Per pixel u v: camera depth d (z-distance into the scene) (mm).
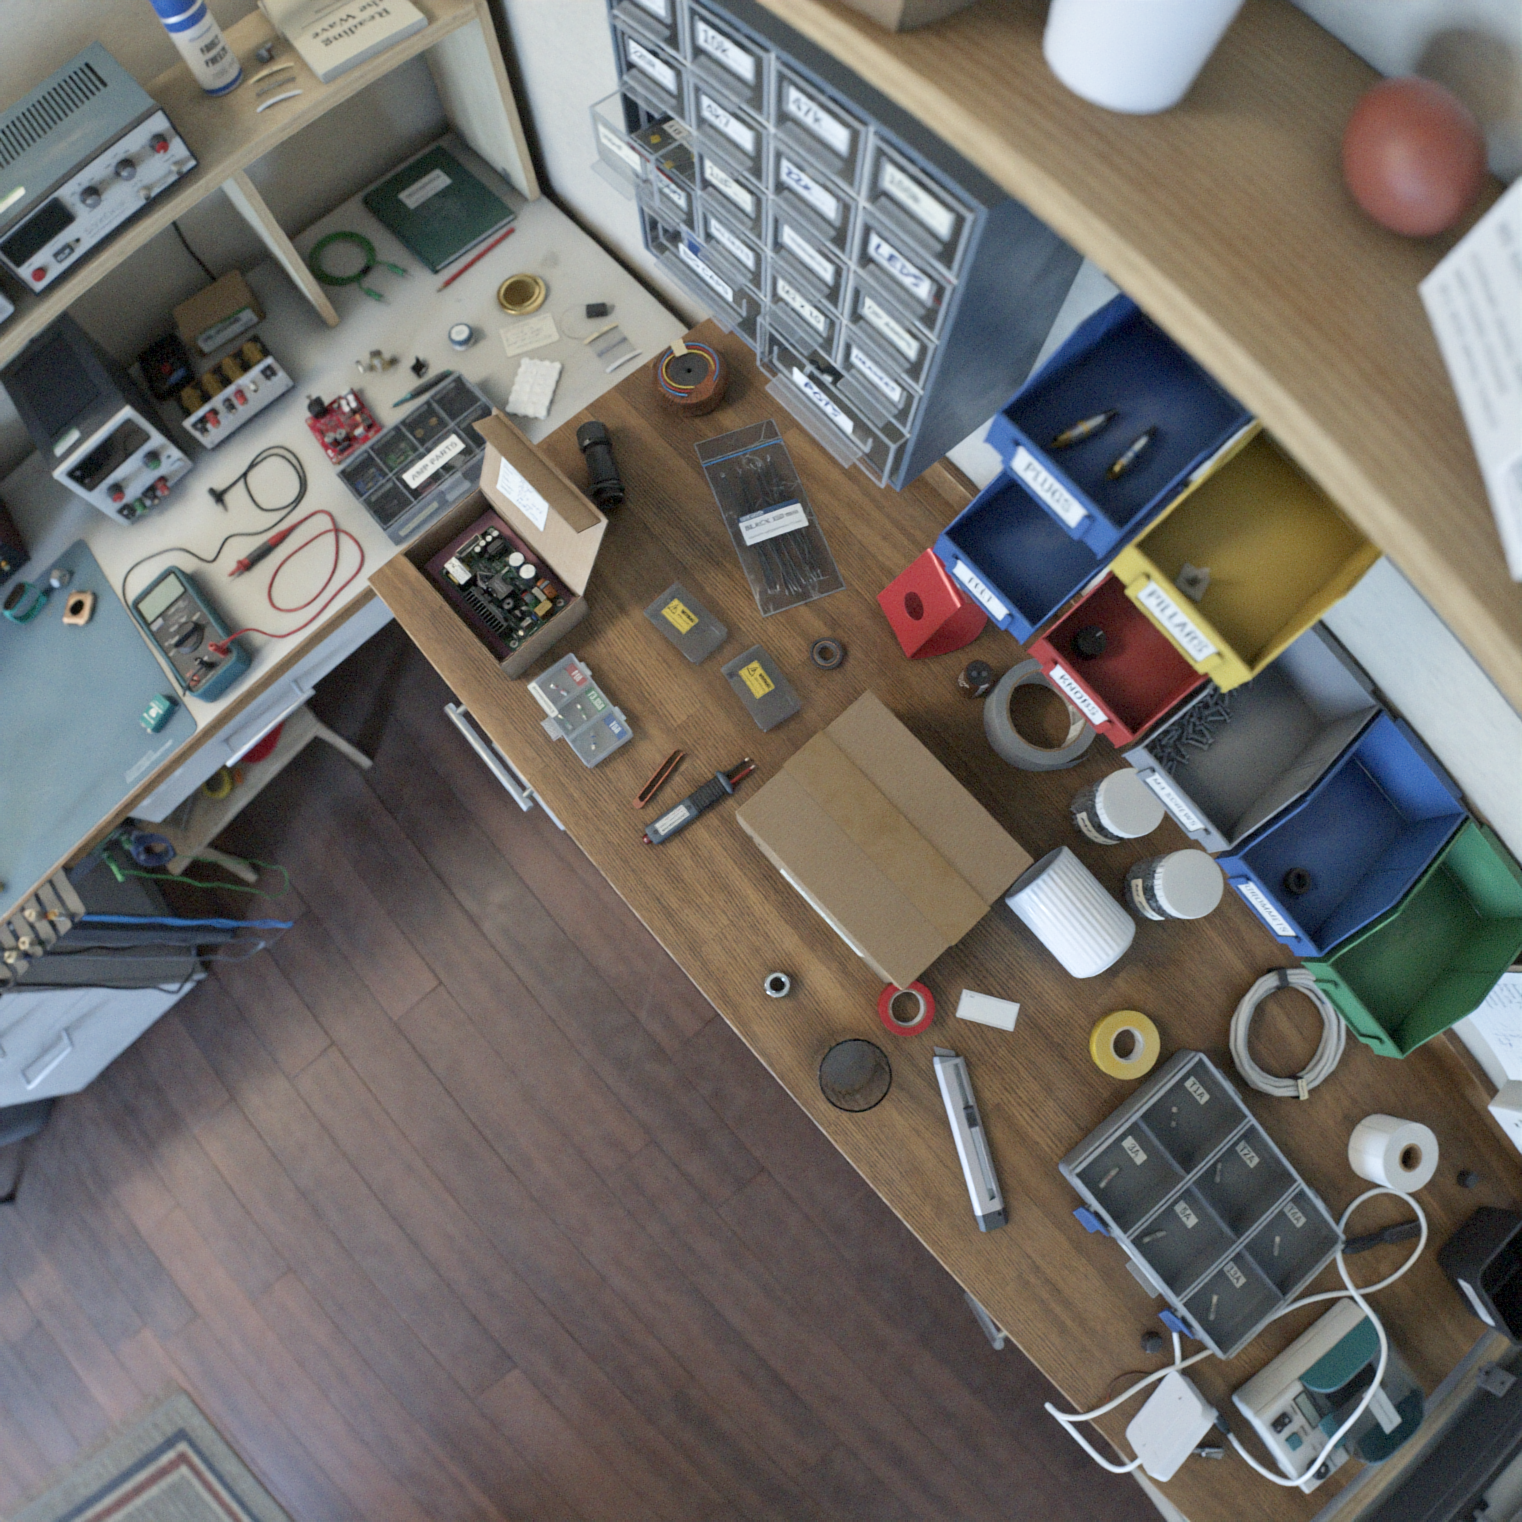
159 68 926
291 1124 1730
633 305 1235
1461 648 553
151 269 1160
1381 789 705
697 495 1007
